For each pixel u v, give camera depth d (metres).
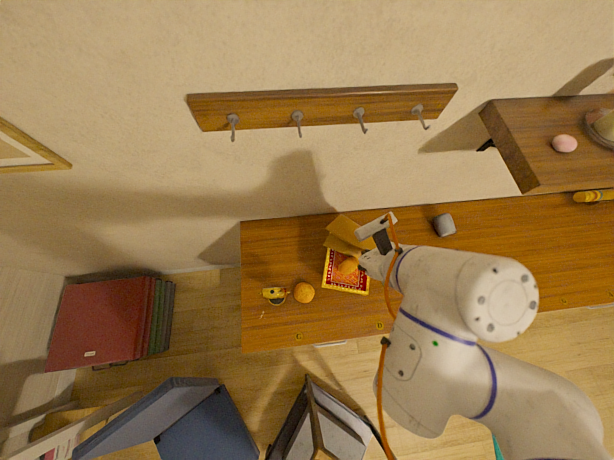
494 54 0.374
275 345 0.719
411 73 0.388
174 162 0.527
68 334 1.113
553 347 1.496
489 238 0.891
